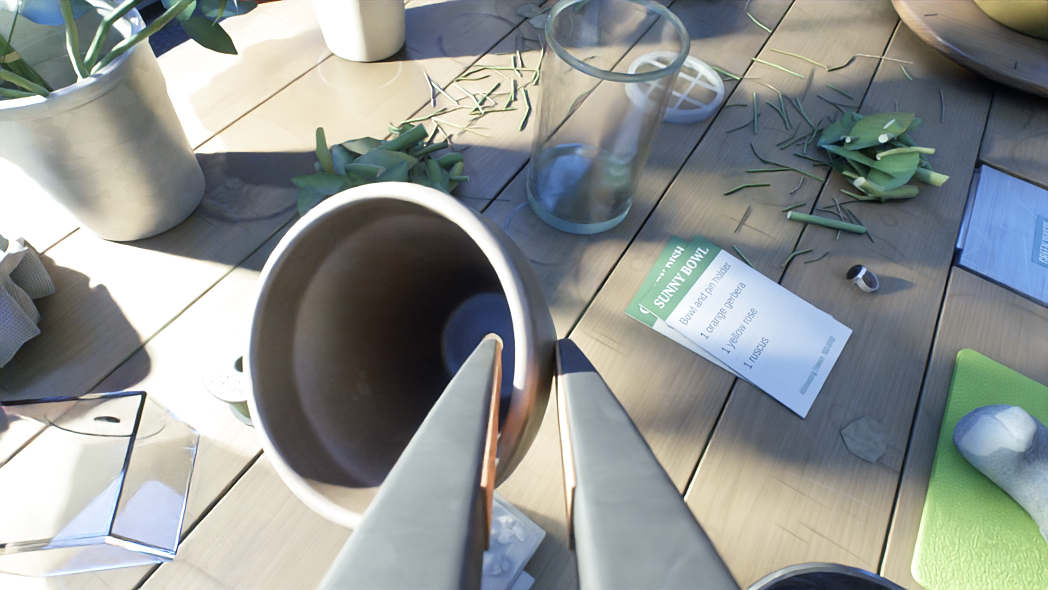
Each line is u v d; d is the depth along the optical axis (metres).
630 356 0.440
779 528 0.379
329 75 0.589
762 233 0.519
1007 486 0.388
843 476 0.402
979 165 0.605
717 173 0.557
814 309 0.474
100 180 0.396
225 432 0.384
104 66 0.360
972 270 0.518
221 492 0.364
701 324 0.457
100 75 0.347
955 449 0.415
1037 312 0.495
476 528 0.107
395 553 0.100
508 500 0.374
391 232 0.208
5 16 0.395
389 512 0.109
